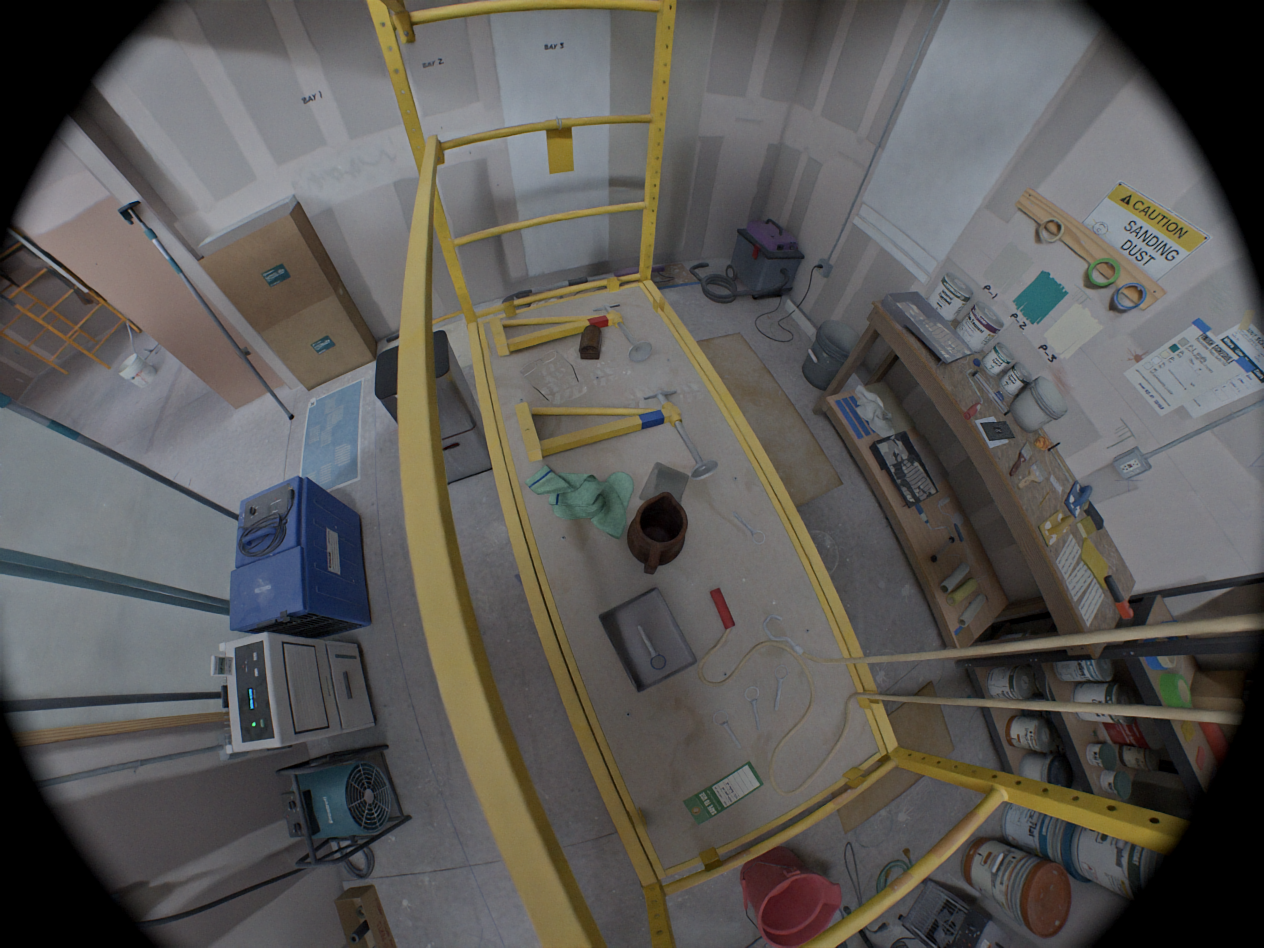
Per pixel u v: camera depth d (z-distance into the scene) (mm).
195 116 684
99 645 509
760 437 1981
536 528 931
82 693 426
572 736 1318
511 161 1594
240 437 1901
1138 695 709
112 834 334
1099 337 746
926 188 1181
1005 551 1386
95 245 756
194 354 1490
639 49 1195
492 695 173
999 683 1156
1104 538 833
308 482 1266
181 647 782
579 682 770
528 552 901
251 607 969
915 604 1567
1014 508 932
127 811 387
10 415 380
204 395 2094
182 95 606
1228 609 453
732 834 600
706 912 933
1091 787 659
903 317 1215
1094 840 590
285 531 1112
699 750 702
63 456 515
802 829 577
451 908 890
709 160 1927
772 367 2224
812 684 756
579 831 1118
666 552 782
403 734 1250
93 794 339
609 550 913
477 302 2396
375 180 1355
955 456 1628
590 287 1338
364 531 1666
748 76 1410
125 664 565
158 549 1470
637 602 855
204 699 761
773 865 929
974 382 1147
